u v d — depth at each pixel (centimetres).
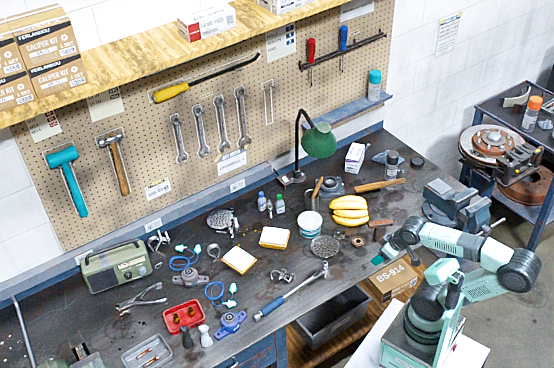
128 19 203.5
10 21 172.1
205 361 216.2
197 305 235.1
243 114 253.0
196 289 241.9
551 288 334.6
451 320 175.7
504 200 351.6
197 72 229.5
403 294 312.6
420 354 195.0
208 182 267.1
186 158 249.9
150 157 240.6
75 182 222.2
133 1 200.8
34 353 224.7
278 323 226.2
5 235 226.0
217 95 241.4
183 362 216.6
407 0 273.9
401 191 276.4
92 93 182.6
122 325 231.2
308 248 254.0
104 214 244.4
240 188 276.3
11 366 221.1
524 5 327.2
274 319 227.7
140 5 203.0
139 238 262.5
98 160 227.4
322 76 268.7
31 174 214.8
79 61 178.5
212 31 200.7
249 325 226.6
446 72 322.8
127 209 249.7
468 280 177.2
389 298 309.7
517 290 163.5
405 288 312.2
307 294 235.5
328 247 253.5
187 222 272.0
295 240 258.1
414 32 289.4
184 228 269.2
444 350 190.0
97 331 230.0
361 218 260.5
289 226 264.9
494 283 168.7
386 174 280.8
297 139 270.7
